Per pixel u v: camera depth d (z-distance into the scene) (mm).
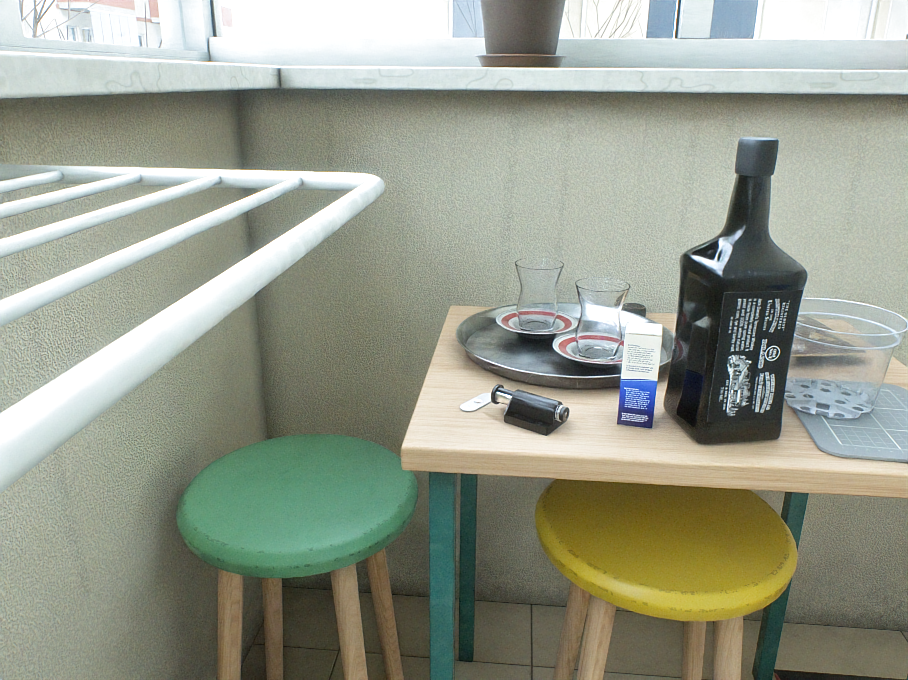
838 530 1253
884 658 1244
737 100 1039
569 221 1120
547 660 1234
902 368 845
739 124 1050
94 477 767
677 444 664
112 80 597
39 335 670
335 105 1095
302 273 1190
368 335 1215
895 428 690
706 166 1074
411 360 1223
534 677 1198
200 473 937
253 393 1222
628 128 1066
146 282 858
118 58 607
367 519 842
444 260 1160
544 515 854
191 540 817
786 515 1081
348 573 854
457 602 1369
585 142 1079
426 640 1275
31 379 662
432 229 1145
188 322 192
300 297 1204
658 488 911
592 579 758
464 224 1137
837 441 665
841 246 1093
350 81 986
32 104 648
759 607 742
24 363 651
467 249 1150
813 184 1068
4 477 124
